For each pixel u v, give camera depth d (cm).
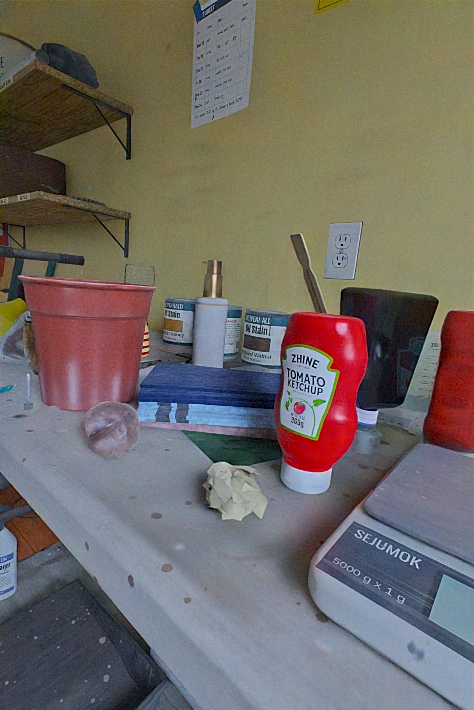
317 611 20.6
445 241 66.1
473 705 15.5
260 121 89.8
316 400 30.0
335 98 77.2
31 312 44.4
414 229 69.2
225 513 26.3
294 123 83.8
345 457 39.9
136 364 49.4
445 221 65.8
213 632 18.9
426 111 66.5
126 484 31.1
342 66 75.7
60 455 35.0
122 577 23.4
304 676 17.2
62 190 150.1
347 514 29.7
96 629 93.4
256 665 17.5
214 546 24.8
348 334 28.3
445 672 16.0
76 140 148.2
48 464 33.3
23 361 66.5
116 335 44.9
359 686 17.1
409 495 26.7
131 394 49.8
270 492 31.8
